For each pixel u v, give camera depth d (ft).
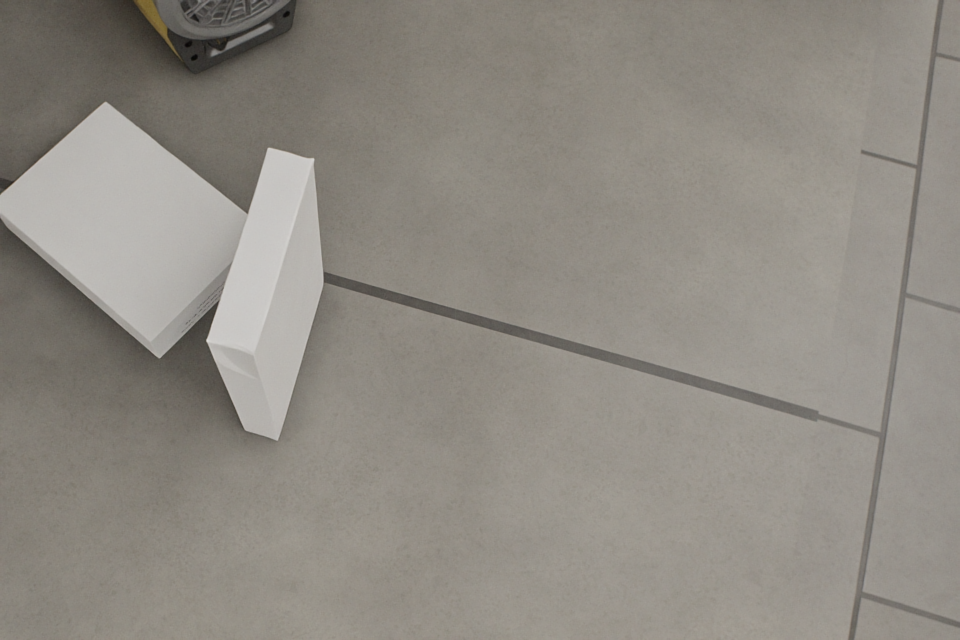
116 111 4.139
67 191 4.012
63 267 3.897
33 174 4.048
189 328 3.980
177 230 3.924
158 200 3.976
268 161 3.123
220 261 3.865
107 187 4.009
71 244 3.925
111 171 4.035
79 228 3.949
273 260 3.013
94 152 4.071
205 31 3.954
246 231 3.045
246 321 2.943
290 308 3.346
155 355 3.945
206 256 3.876
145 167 4.034
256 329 2.935
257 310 2.956
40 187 4.025
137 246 3.907
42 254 4.049
